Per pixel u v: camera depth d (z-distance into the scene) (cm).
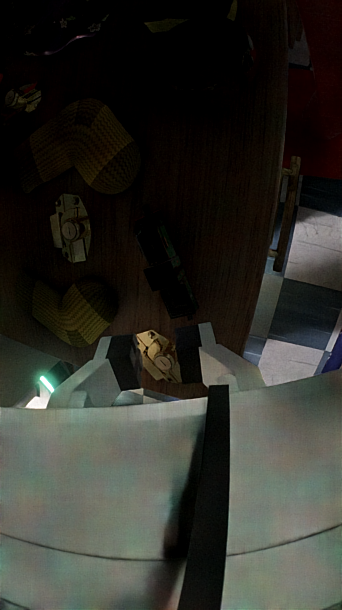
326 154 73.9
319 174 78.4
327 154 73.8
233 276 21.1
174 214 20.4
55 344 32.1
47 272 27.3
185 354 9.3
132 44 14.3
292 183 24.1
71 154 19.5
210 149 17.2
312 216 87.3
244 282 21.0
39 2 9.0
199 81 14.8
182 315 22.1
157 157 18.7
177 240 21.3
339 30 16.6
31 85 17.7
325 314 101.4
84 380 8.4
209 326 10.1
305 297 101.7
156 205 20.5
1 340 52.9
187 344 9.4
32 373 65.7
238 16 10.8
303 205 86.8
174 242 21.4
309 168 78.8
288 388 5.7
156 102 16.6
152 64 15.0
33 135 19.4
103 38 14.4
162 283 19.9
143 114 17.3
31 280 27.3
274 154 15.9
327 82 22.7
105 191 20.2
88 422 5.8
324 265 93.4
